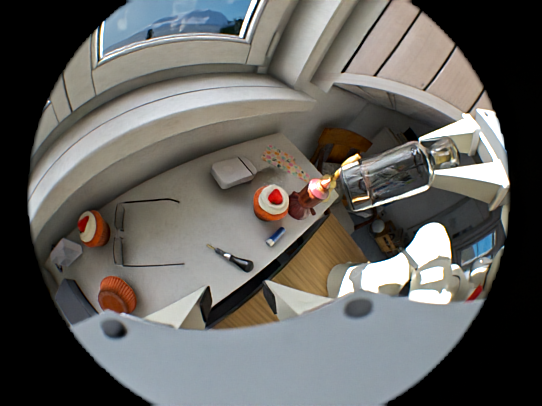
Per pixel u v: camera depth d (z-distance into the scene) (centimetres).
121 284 11.4
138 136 12.9
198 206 26.9
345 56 22.0
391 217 171.1
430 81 10.0
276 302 7.0
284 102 27.5
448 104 8.7
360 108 85.5
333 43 21.3
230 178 26.7
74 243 8.7
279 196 24.9
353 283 31.7
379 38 12.2
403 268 21.4
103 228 14.1
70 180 5.9
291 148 45.1
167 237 21.9
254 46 22.5
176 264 19.2
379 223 161.8
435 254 13.9
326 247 47.4
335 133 70.6
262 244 27.6
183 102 16.4
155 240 20.7
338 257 46.9
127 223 19.4
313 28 16.8
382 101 49.1
